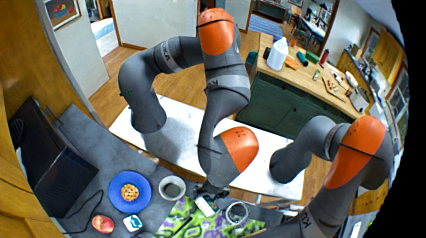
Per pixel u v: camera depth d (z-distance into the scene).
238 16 3.515
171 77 2.467
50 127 0.459
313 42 3.793
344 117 0.827
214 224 0.455
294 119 1.292
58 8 1.187
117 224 0.453
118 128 0.911
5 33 0.343
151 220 0.480
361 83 1.254
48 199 0.335
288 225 0.164
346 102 0.822
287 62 1.200
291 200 0.552
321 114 1.025
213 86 0.403
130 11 2.501
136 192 0.553
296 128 1.340
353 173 0.084
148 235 0.391
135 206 0.514
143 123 0.838
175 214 0.500
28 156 0.356
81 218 0.441
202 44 0.425
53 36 0.659
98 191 0.550
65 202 0.424
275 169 0.635
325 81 1.009
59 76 0.778
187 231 0.442
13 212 0.057
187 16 2.077
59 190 0.392
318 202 0.135
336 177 0.122
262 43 1.475
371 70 0.957
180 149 0.813
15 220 0.050
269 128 1.577
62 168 0.403
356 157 0.091
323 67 1.196
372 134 0.069
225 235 0.410
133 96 0.642
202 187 0.471
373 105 0.777
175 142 0.844
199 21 0.423
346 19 1.496
